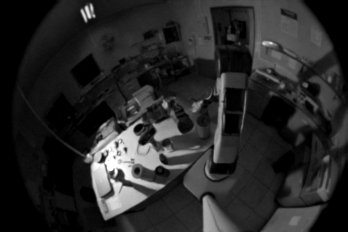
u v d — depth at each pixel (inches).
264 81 44.29
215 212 4.09
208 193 17.12
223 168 13.25
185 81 115.80
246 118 66.33
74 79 57.14
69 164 64.08
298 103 28.10
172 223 33.99
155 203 43.13
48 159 36.24
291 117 35.43
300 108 26.04
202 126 26.74
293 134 35.68
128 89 86.36
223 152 11.81
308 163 14.90
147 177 23.34
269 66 47.05
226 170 13.16
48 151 39.14
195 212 36.87
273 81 40.34
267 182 35.02
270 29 26.87
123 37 70.04
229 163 13.30
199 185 18.95
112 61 78.58
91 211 27.52
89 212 26.52
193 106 25.77
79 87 65.69
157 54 107.05
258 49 45.74
